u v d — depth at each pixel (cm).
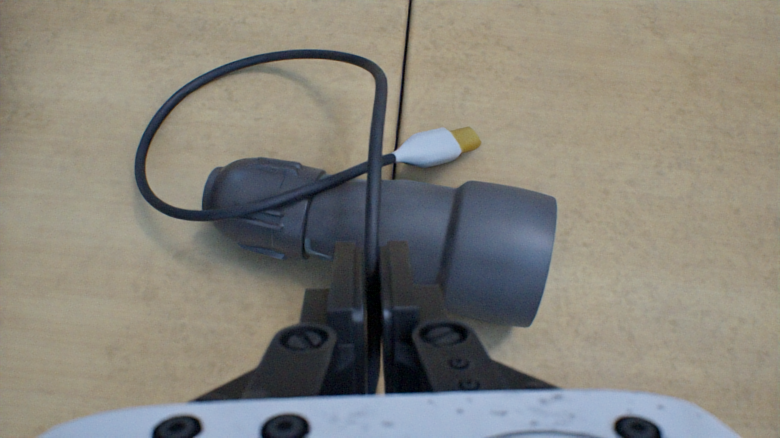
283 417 8.1
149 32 26.6
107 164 24.2
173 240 23.2
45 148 24.3
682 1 28.9
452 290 19.6
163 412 8.7
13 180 23.7
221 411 8.6
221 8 27.3
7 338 21.5
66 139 24.5
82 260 22.7
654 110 26.5
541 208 19.6
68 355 21.4
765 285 23.8
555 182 25.0
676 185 25.2
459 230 19.2
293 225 20.4
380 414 8.4
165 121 25.0
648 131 26.1
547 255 18.9
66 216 23.3
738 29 28.5
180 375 21.4
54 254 22.7
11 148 24.2
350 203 20.3
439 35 27.4
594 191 24.9
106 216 23.4
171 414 8.6
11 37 26.2
